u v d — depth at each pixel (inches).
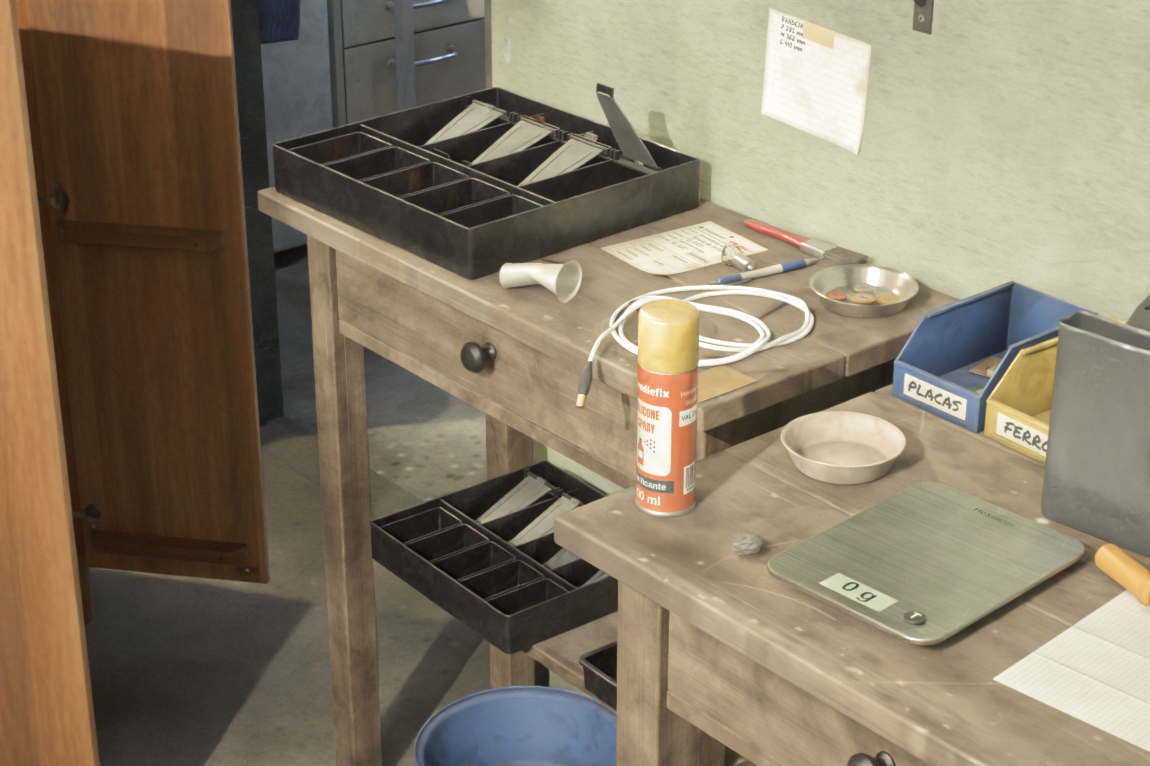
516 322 86.22
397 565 103.29
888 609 66.12
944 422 79.51
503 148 100.53
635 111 100.93
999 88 83.70
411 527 105.90
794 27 91.38
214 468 118.93
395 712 118.60
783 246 93.08
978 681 63.81
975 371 82.89
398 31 163.66
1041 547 69.59
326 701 119.57
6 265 90.71
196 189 112.09
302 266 177.12
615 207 93.74
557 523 72.83
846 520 71.20
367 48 175.37
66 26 109.57
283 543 135.57
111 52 109.74
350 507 104.94
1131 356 68.33
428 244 91.00
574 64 103.48
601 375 82.81
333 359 101.31
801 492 74.50
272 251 146.74
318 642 125.08
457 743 112.23
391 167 99.28
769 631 66.32
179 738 116.35
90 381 118.00
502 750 113.77
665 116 99.38
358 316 99.08
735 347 83.02
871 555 69.12
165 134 111.10
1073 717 62.12
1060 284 84.01
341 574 106.33
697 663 72.05
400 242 92.54
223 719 117.98
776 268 90.04
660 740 74.66
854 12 88.50
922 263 89.38
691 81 97.35
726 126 96.36
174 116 110.60
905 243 89.82
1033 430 76.36
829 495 74.29
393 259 91.98
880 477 75.49
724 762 88.98
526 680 117.10
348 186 94.36
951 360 82.97
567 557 103.65
